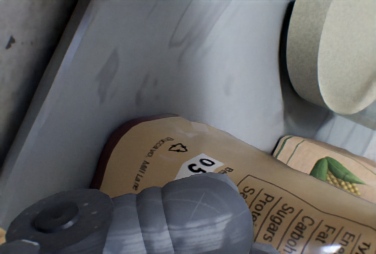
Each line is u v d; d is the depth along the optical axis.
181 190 0.105
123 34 0.454
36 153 0.438
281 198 0.420
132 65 0.466
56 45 0.449
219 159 0.448
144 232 0.103
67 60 0.435
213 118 0.532
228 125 0.545
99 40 0.444
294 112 0.593
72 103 0.445
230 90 0.535
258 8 0.527
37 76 0.447
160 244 0.103
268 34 0.543
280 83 0.570
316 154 0.575
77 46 0.435
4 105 0.438
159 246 0.103
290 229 0.411
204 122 0.527
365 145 0.680
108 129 0.470
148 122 0.476
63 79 0.436
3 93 0.435
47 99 0.435
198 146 0.456
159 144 0.457
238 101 0.544
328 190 0.435
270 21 0.540
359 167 0.563
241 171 0.439
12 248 0.103
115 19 0.447
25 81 0.443
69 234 0.103
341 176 0.560
